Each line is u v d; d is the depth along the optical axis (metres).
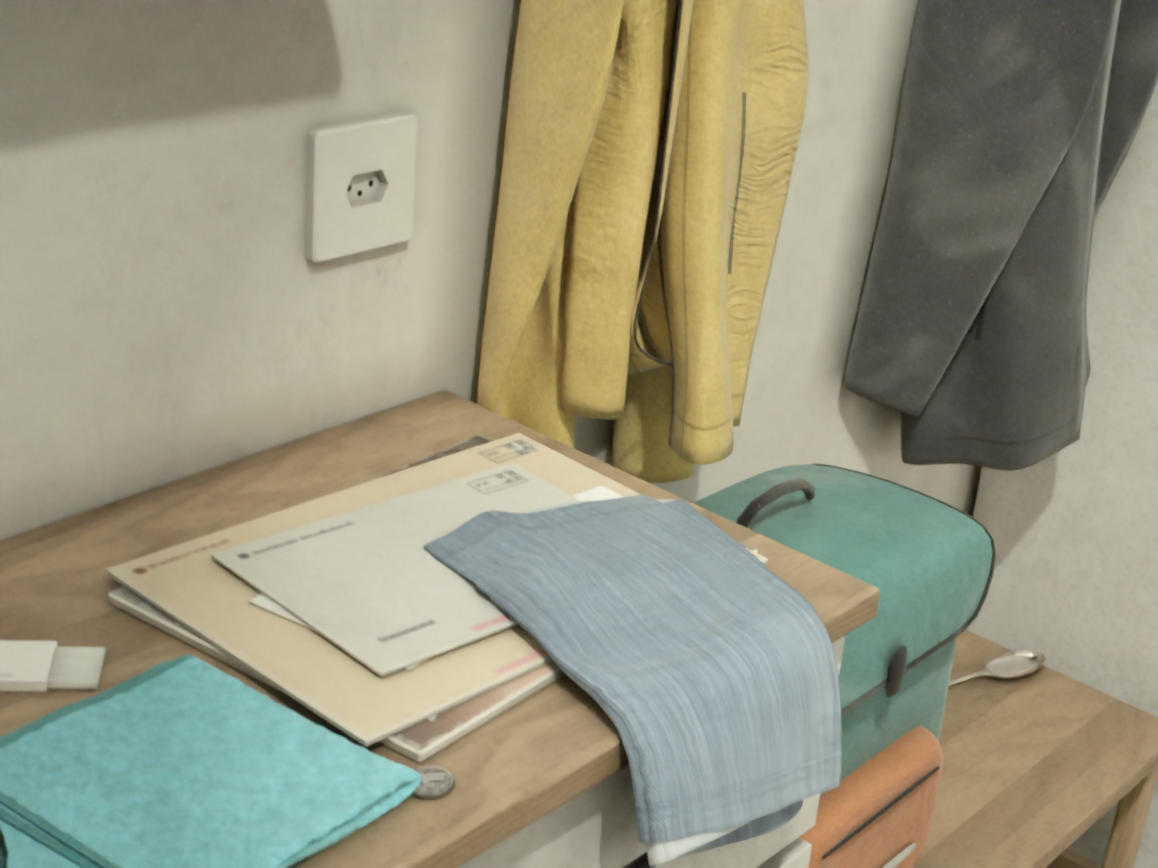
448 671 1.009
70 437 1.077
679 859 1.141
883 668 1.488
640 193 1.289
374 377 1.286
